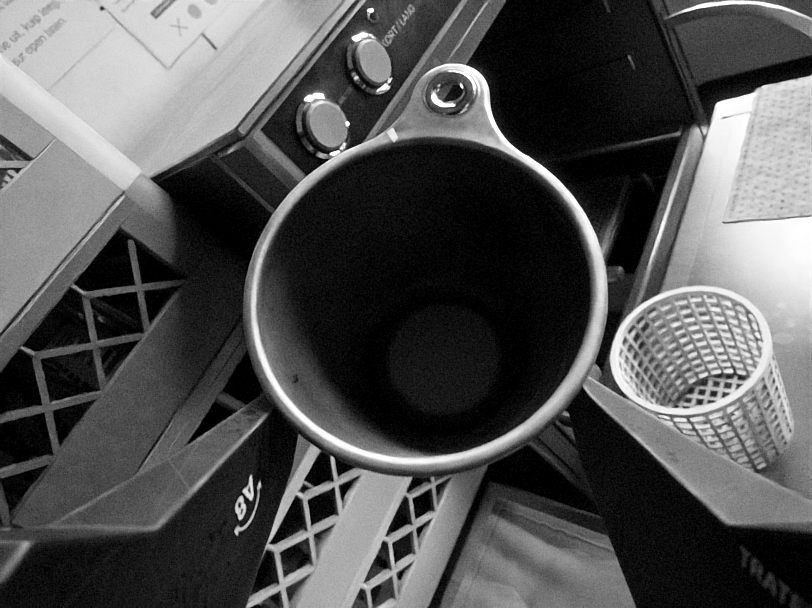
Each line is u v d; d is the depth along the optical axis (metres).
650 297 0.631
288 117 0.254
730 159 0.647
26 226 0.254
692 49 1.667
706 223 0.612
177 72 0.807
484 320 0.174
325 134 0.261
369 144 0.120
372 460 0.097
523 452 0.499
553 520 0.433
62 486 0.264
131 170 0.291
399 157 0.127
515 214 0.134
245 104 0.261
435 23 0.321
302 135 0.255
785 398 0.407
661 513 0.083
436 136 0.119
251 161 0.253
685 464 0.081
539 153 0.925
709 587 0.072
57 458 0.262
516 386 0.164
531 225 0.132
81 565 0.057
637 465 0.090
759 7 0.589
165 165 0.315
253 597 0.342
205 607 0.083
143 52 0.772
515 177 0.121
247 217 0.316
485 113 0.118
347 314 0.164
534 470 0.544
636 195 0.906
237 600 0.093
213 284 0.316
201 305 0.312
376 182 0.133
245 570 0.096
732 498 0.072
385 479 0.413
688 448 0.086
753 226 0.570
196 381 0.311
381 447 0.132
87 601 0.058
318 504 0.460
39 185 0.257
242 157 0.254
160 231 0.295
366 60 0.277
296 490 0.359
